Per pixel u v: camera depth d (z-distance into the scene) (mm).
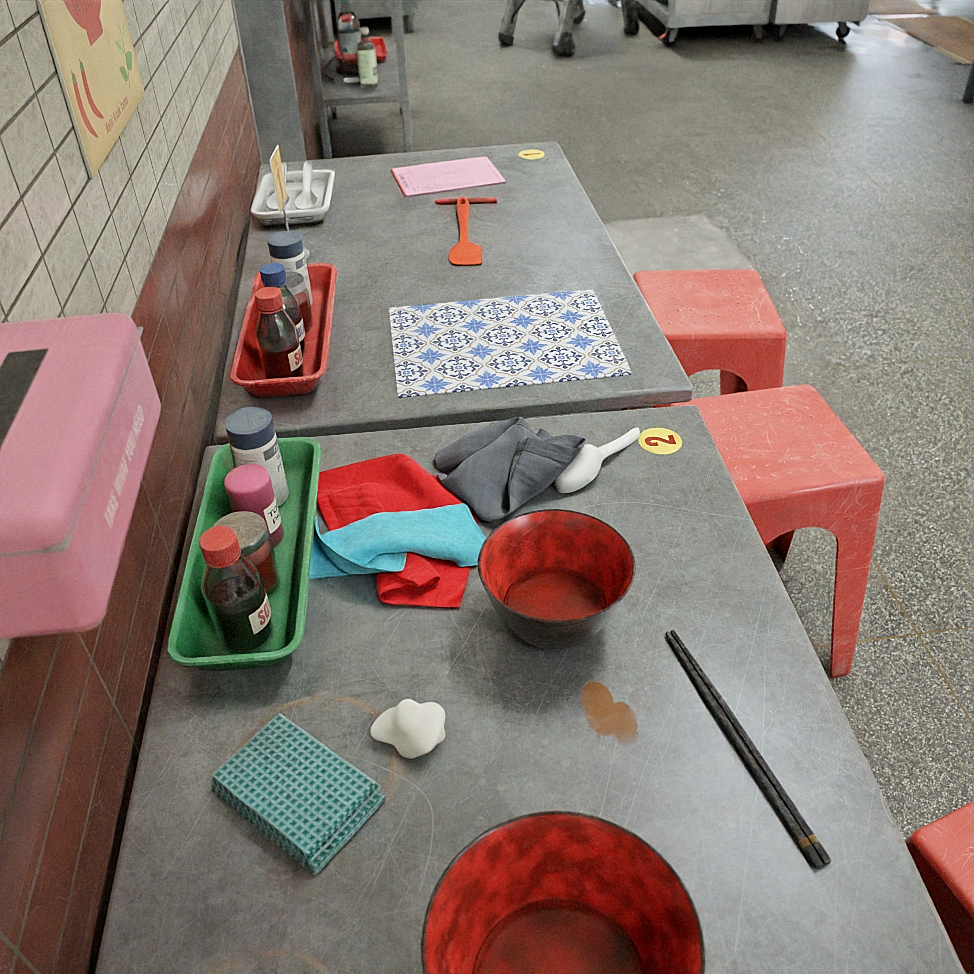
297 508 961
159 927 626
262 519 839
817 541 1922
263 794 681
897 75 4469
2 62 663
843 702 1605
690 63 4671
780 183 3413
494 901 600
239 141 1695
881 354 2479
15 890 565
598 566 842
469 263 1390
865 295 2734
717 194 3343
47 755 635
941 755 1515
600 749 731
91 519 465
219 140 1499
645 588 866
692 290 1848
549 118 4040
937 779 1480
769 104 4136
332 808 671
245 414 915
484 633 829
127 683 817
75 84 808
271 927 625
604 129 3912
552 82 4459
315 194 1618
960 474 2078
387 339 1228
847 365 2440
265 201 1582
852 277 2824
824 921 617
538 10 5655
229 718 762
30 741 611
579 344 1201
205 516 904
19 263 668
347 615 850
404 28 5387
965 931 887
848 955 599
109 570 484
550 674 791
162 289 1066
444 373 1156
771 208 3238
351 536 918
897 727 1561
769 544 1900
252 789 685
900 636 1717
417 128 3983
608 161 3620
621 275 1352
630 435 1037
